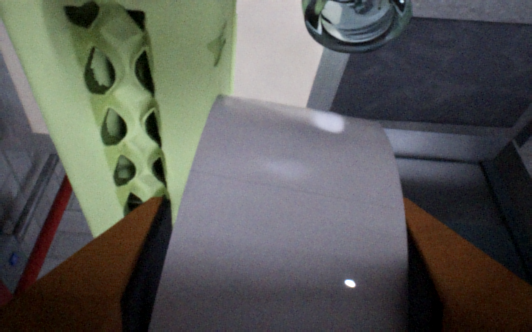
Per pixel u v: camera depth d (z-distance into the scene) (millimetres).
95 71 285
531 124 1766
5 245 963
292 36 277
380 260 89
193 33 182
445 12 1415
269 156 104
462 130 1834
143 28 193
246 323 84
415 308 87
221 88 219
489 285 79
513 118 1761
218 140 107
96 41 201
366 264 89
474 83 1629
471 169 1947
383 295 86
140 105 238
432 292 80
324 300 85
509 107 1716
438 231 95
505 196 1828
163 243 103
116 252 90
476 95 1674
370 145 113
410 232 96
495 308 74
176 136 232
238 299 85
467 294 77
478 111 1738
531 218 1693
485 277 81
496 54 1526
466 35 1471
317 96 318
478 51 1519
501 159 1914
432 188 1852
